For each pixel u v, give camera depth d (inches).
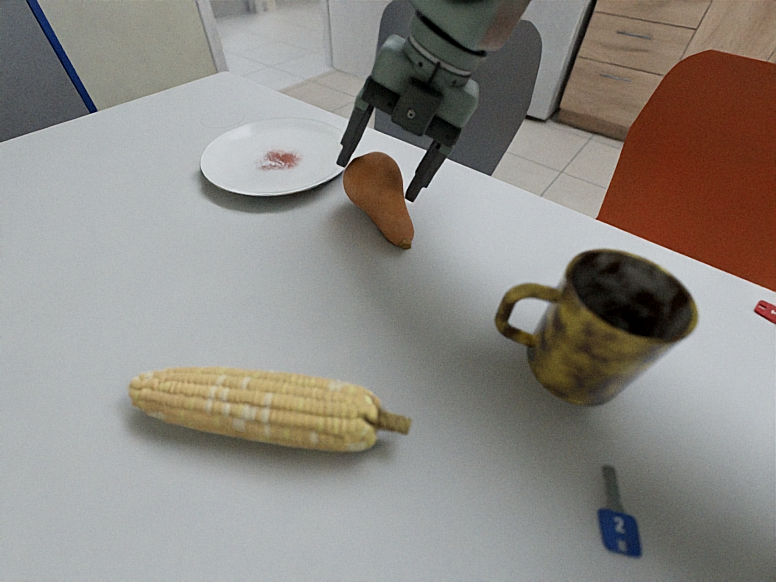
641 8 66.10
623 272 10.56
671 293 9.66
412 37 11.85
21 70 25.31
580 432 10.58
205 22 75.80
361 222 16.73
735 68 23.09
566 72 80.65
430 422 10.72
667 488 9.64
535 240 16.12
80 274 14.34
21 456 9.90
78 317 12.97
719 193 26.26
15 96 25.68
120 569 8.34
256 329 12.78
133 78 71.19
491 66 30.36
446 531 8.93
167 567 8.38
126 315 13.07
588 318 8.77
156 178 18.84
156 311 13.21
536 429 10.62
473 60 11.59
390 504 9.30
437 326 12.99
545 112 83.86
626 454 10.19
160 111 24.01
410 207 17.53
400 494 9.46
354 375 11.68
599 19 70.63
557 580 8.34
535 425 10.70
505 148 32.71
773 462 10.11
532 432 10.56
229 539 8.75
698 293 14.22
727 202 26.13
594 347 9.05
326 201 17.74
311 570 8.39
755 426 10.78
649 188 28.83
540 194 67.80
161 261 14.88
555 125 86.78
